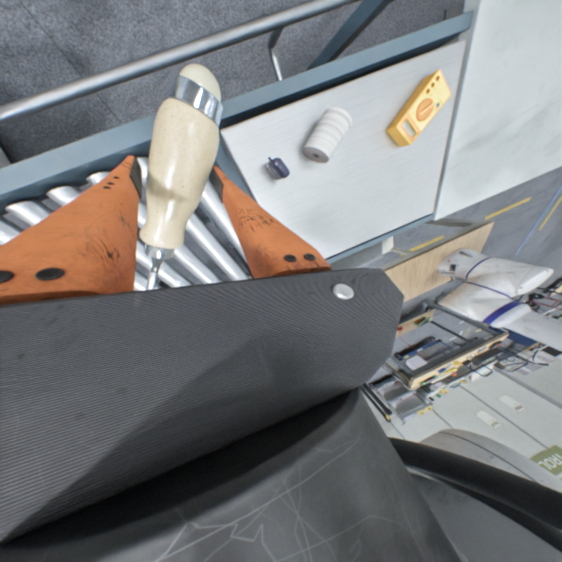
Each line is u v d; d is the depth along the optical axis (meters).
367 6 0.455
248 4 0.637
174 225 0.123
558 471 2.976
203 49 0.313
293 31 0.706
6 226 0.319
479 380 4.233
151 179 0.103
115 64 0.629
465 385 4.240
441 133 0.447
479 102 0.430
